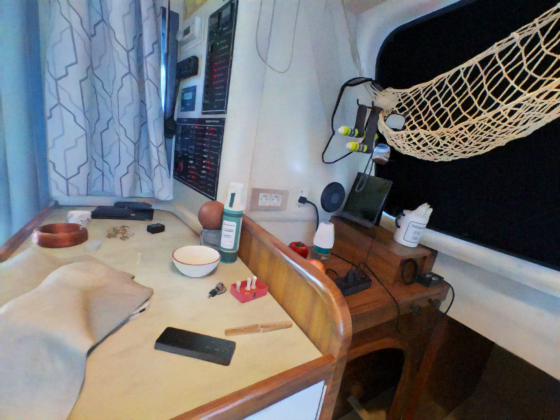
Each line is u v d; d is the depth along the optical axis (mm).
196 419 313
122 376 375
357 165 1159
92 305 370
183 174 1144
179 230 995
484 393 1663
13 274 509
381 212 1095
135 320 486
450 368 1263
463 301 957
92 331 384
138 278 625
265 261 694
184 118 1116
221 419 332
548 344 776
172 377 385
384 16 851
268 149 884
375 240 943
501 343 865
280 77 829
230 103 808
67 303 324
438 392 1273
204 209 792
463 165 841
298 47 831
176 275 668
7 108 795
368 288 834
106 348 417
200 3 952
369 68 984
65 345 295
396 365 1687
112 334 446
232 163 847
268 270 678
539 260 761
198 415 316
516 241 788
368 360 1448
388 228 1141
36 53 865
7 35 757
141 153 1127
